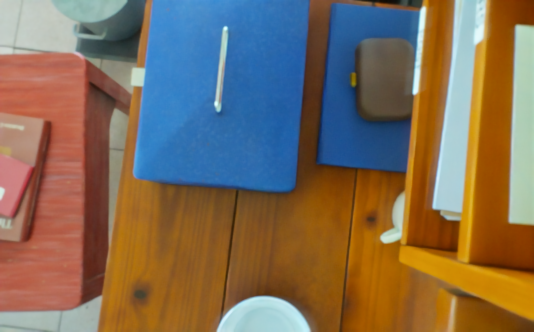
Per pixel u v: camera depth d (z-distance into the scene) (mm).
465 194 225
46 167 938
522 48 224
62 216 929
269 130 541
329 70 627
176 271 614
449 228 319
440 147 325
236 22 553
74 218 929
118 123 1402
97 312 1352
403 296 611
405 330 607
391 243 617
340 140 617
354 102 622
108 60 1420
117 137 1398
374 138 618
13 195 900
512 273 193
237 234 618
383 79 595
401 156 615
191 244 617
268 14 554
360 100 596
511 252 215
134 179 625
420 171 323
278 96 545
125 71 1416
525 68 223
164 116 543
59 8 1218
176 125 542
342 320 609
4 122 922
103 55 1416
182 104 544
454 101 321
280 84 546
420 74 330
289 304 553
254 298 553
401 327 607
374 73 595
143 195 623
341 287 612
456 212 316
